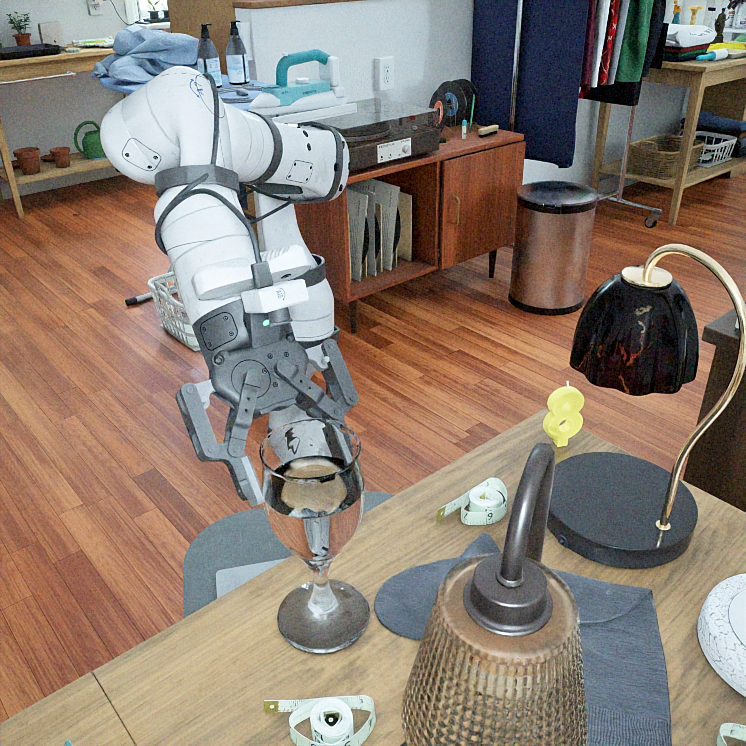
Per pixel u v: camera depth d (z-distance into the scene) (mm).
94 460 2056
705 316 2760
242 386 562
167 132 574
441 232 2712
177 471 2006
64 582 1658
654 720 540
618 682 568
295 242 944
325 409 589
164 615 1571
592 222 2676
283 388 579
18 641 1517
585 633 610
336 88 1926
